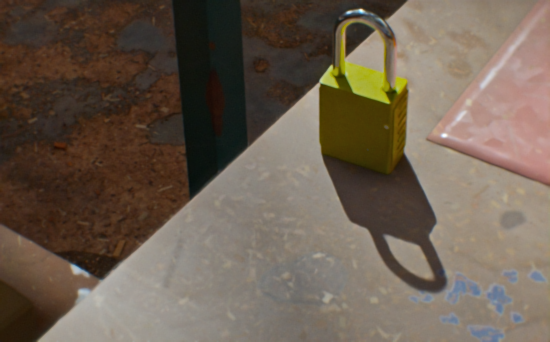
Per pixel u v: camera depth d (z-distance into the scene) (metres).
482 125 0.731
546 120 0.733
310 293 0.651
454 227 0.679
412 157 0.716
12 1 2.184
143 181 1.882
